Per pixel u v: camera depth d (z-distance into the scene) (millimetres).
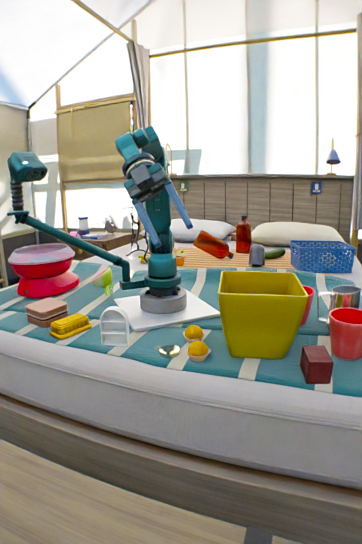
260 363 731
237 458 674
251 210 2456
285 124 2309
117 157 2767
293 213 2346
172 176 2575
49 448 869
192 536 444
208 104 2474
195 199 2595
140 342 852
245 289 869
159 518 476
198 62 2409
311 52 2104
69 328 885
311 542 624
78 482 544
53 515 477
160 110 2614
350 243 2334
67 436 821
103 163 2826
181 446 726
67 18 2199
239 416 649
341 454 586
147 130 688
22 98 2916
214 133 2518
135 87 2346
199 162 2611
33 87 2837
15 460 588
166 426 726
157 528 459
